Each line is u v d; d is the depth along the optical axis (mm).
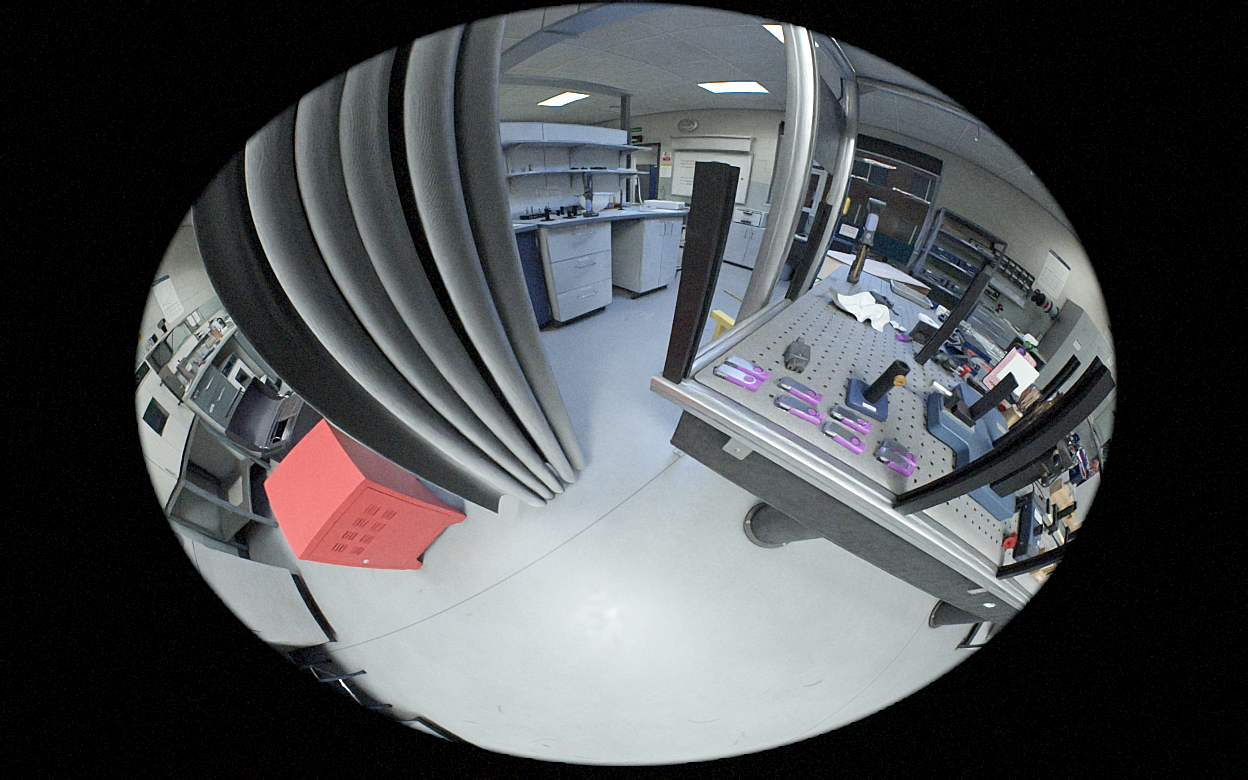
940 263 1508
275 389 1321
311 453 477
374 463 654
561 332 1864
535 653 467
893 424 257
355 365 215
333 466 464
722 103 1396
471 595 639
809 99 116
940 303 1787
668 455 1165
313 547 288
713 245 166
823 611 542
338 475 448
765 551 809
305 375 219
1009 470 65
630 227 1709
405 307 231
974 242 945
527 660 432
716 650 482
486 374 542
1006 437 151
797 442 246
